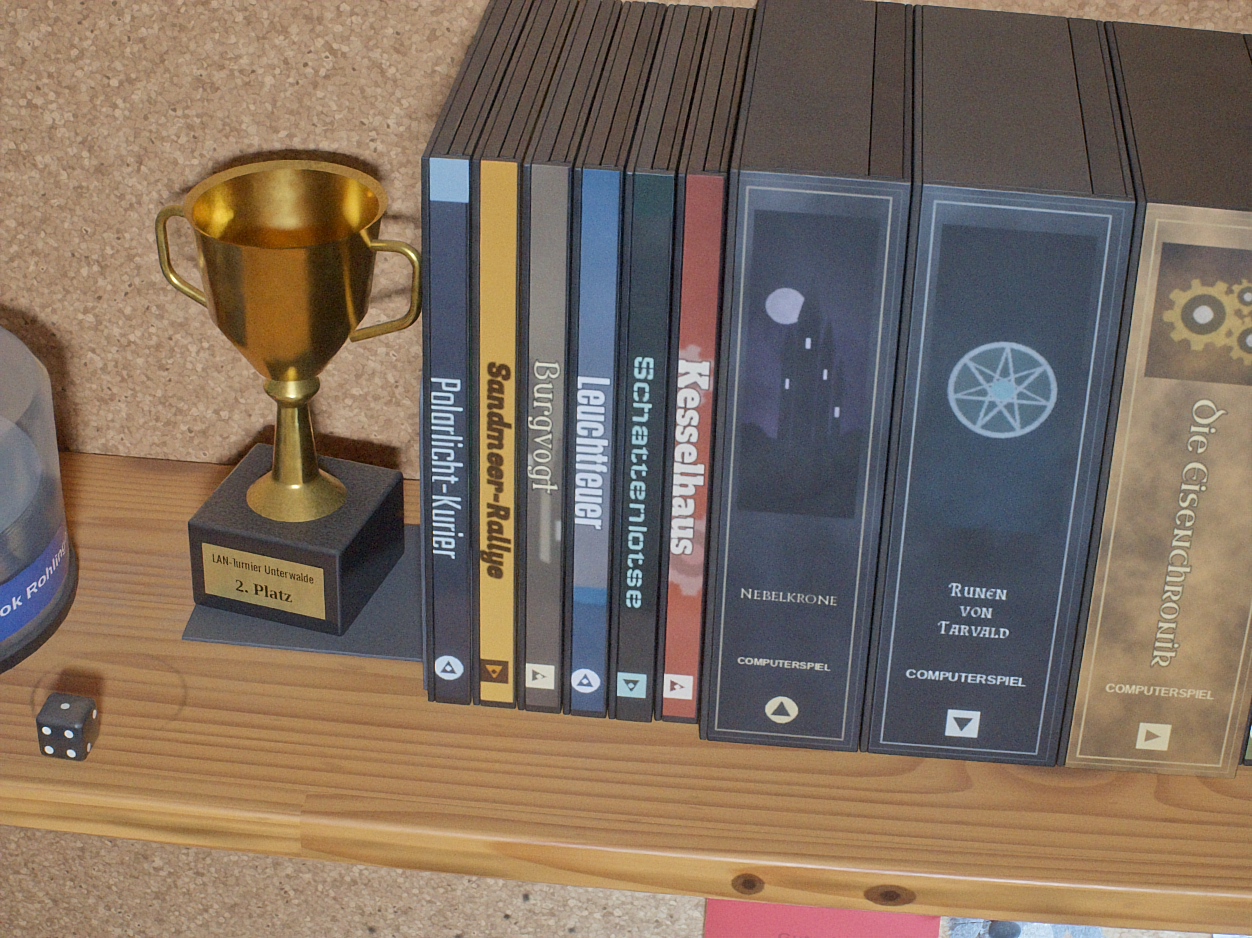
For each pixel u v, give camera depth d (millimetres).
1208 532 747
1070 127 738
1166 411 728
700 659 798
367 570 853
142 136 874
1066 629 769
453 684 812
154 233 894
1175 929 754
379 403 920
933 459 744
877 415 738
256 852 774
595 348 744
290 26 848
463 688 812
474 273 736
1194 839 767
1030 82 766
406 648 839
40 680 818
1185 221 697
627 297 734
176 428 935
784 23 800
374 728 804
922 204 702
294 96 861
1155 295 710
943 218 704
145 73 862
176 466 935
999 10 820
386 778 782
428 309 743
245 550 836
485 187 722
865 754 800
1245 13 811
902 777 791
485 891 1034
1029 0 817
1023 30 804
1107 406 729
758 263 717
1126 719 785
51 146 880
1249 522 744
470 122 740
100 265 903
